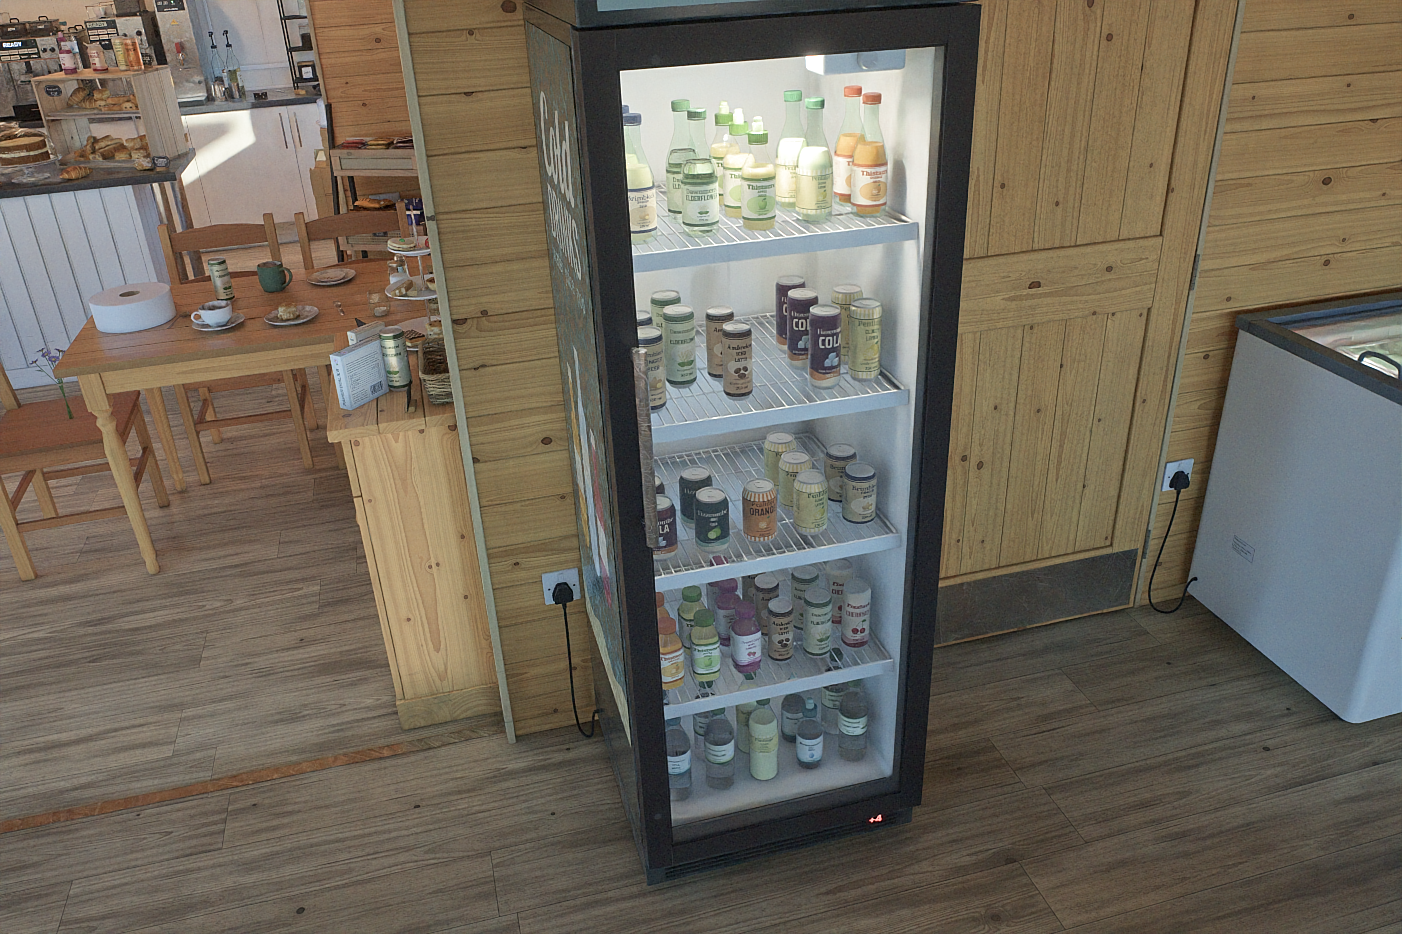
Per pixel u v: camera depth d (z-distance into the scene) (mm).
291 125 6720
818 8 1517
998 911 2191
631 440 1738
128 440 4421
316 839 2443
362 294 3564
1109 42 2320
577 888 2291
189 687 2955
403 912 2252
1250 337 2656
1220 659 2874
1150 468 2876
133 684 2976
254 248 7003
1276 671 2819
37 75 6401
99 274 4870
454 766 2638
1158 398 2777
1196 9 2332
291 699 2892
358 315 3375
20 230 4703
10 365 4938
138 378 3192
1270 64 2447
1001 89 2304
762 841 2229
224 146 6673
